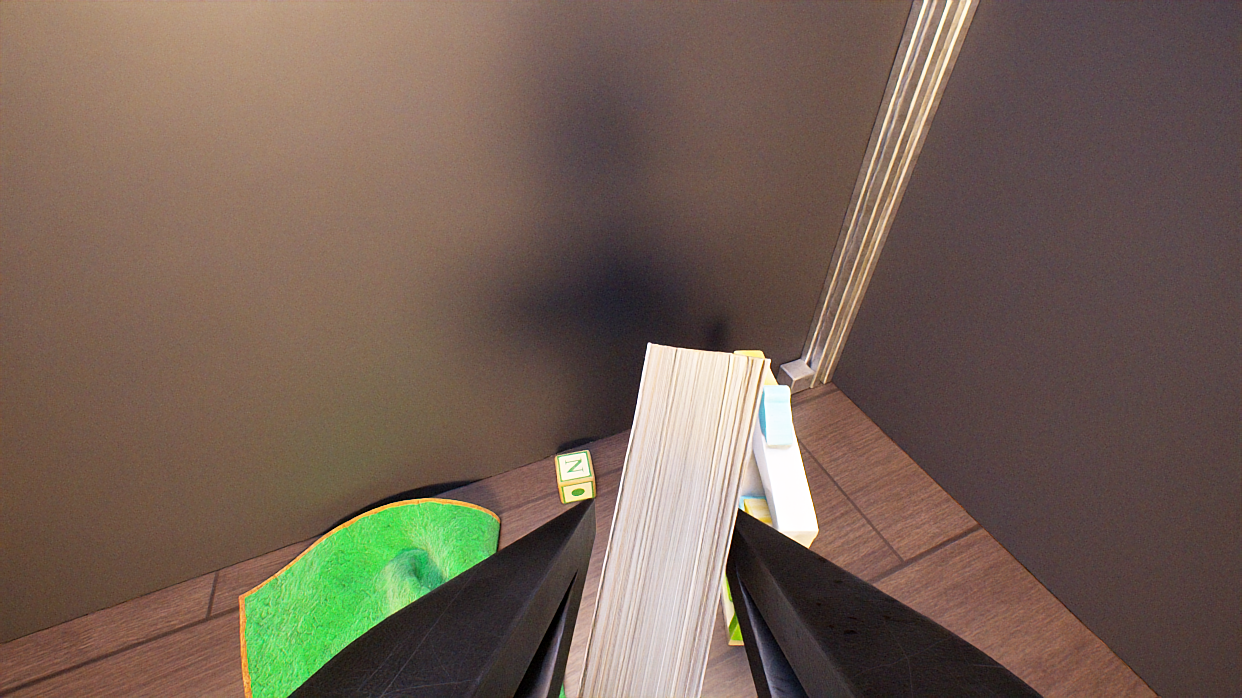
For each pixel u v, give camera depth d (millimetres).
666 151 345
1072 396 345
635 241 382
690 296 444
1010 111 334
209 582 420
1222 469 283
